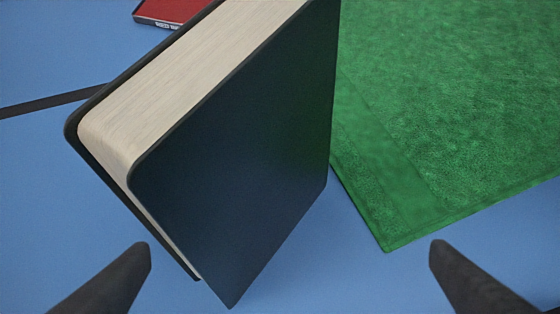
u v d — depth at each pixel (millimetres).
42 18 517
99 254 335
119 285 80
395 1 485
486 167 352
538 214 329
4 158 396
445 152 363
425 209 333
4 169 389
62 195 369
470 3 473
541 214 329
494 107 387
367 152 368
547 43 429
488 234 323
